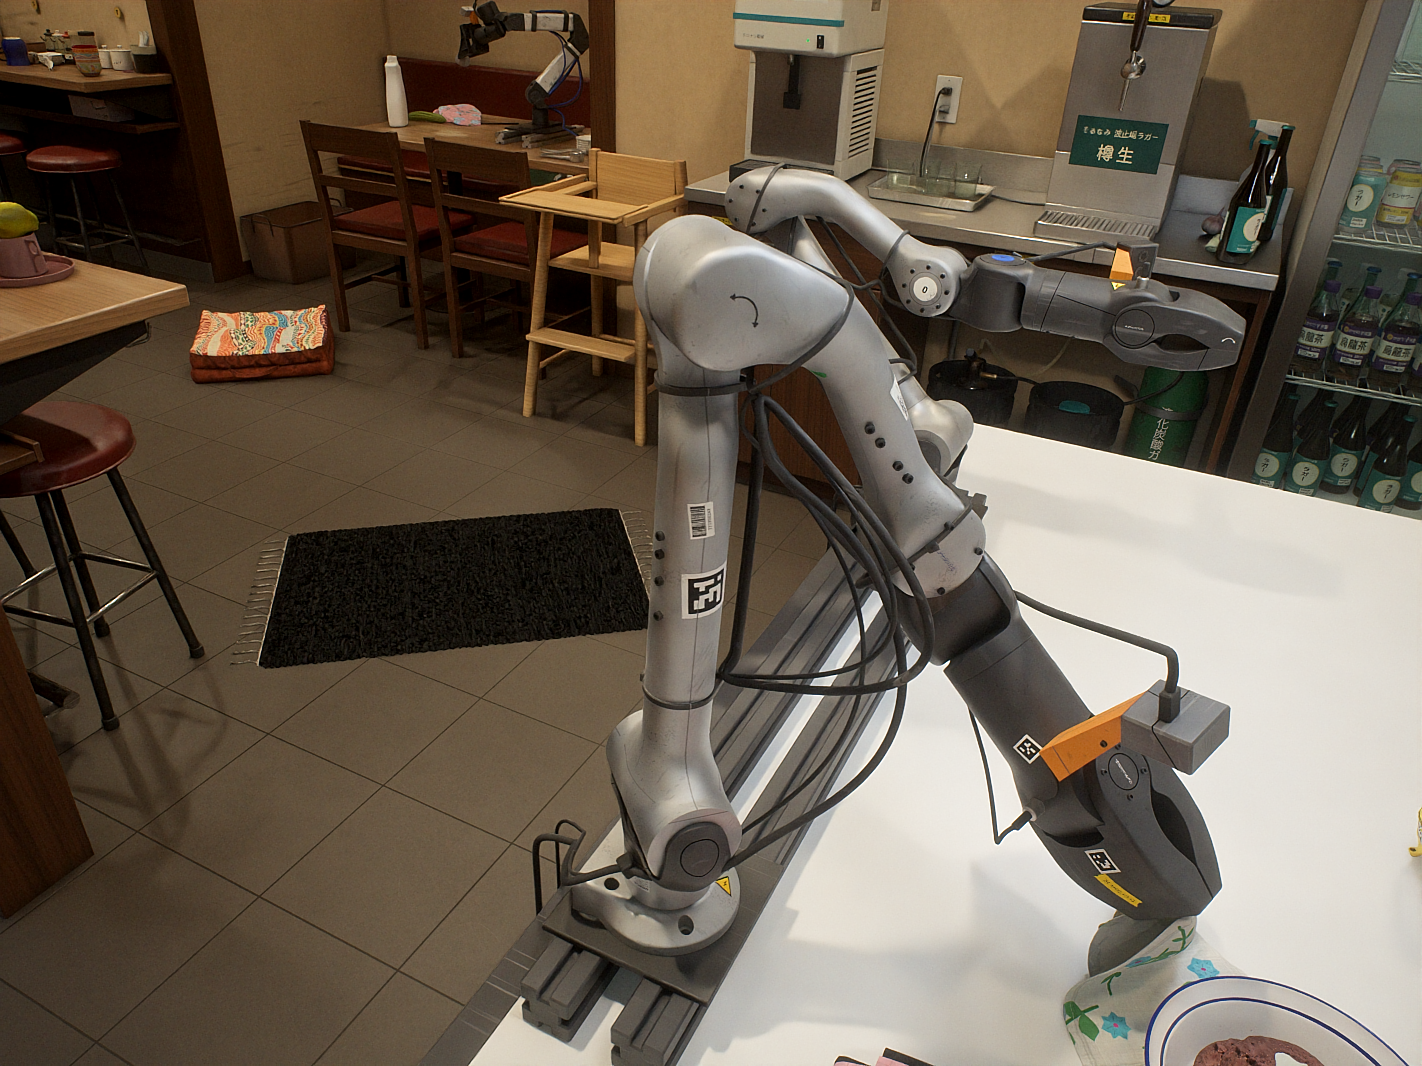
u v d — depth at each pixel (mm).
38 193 4498
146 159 4437
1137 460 1558
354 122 5063
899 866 853
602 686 2253
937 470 1184
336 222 3923
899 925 802
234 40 4367
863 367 569
